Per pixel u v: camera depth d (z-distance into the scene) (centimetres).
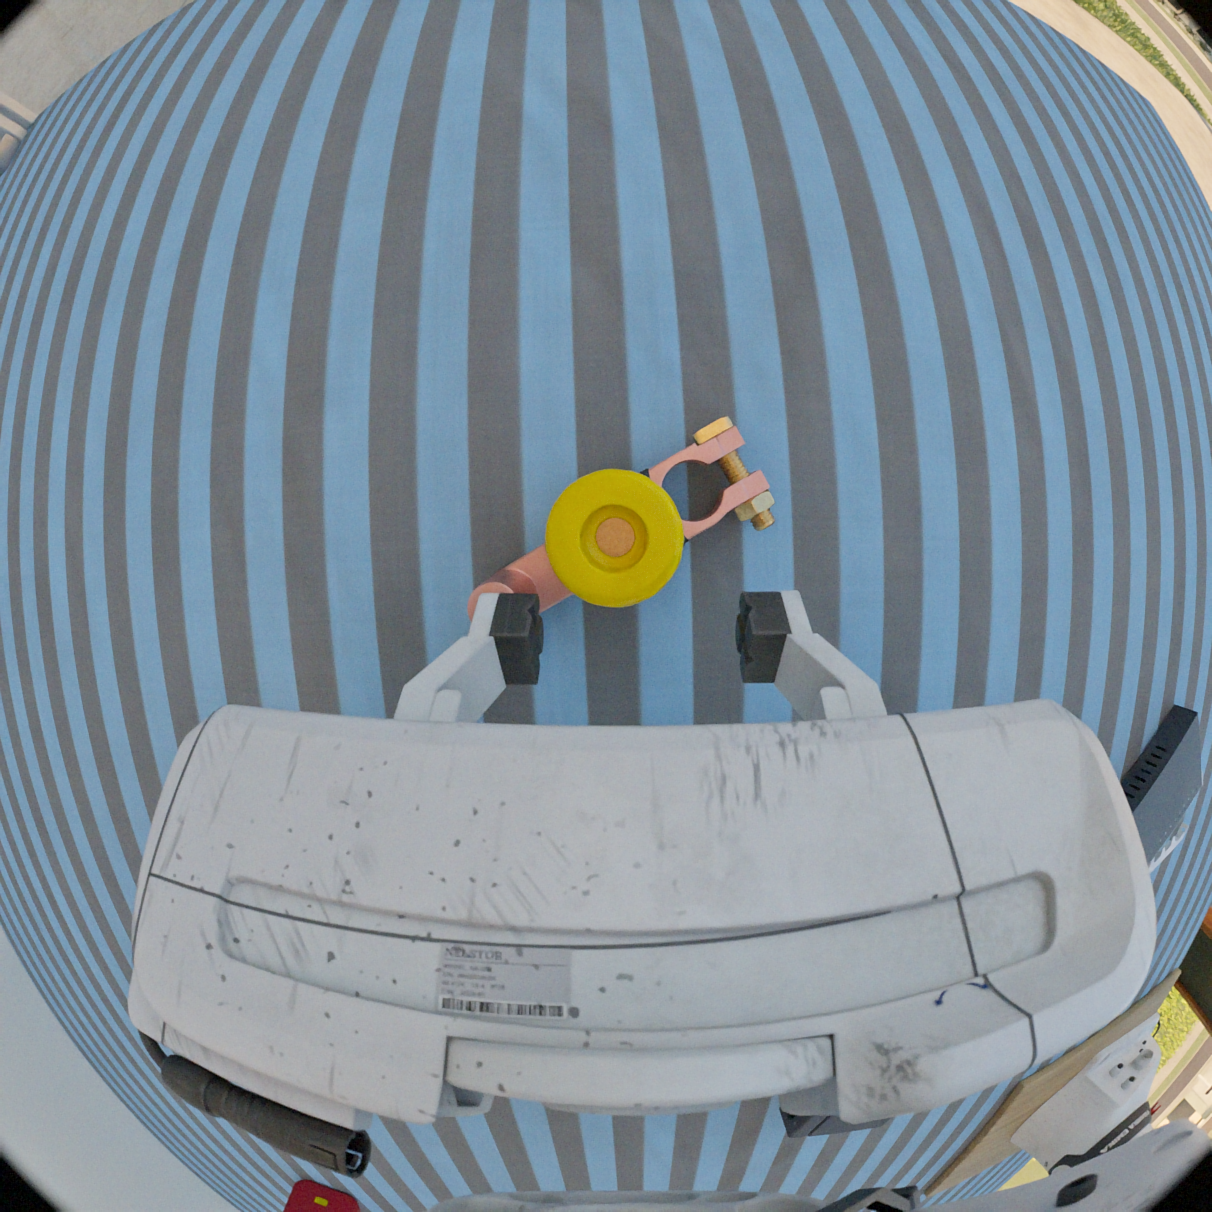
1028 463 18.8
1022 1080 23.3
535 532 18.8
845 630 19.3
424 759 9.4
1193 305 17.9
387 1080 5.2
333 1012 5.9
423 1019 6.0
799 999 6.3
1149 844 18.4
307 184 17.1
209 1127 22.7
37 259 16.3
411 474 18.5
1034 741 8.7
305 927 7.2
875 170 17.5
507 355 18.2
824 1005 6.1
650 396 18.4
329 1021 5.8
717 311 18.2
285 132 16.7
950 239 17.9
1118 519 19.1
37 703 18.9
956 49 16.3
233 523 18.5
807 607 19.2
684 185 17.6
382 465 18.4
